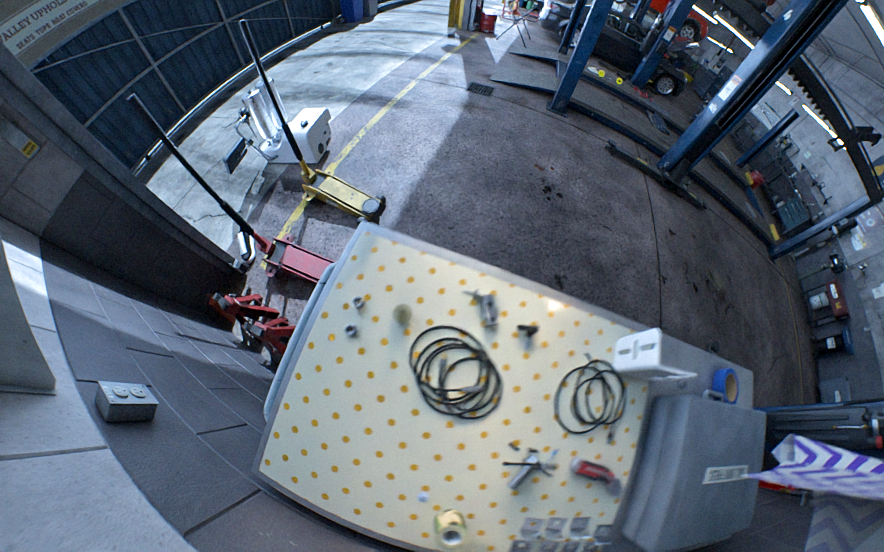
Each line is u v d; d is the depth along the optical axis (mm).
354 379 374
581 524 286
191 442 264
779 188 3027
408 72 2670
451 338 411
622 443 354
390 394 371
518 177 1993
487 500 310
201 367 580
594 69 3196
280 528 217
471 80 2680
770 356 1544
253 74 2756
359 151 1971
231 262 1308
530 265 1671
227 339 1089
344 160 1917
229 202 1677
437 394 370
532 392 390
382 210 1740
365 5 3870
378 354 394
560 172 2089
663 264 1824
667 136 2638
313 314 409
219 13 1668
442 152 2029
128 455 128
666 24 2307
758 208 2639
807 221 2052
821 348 1452
